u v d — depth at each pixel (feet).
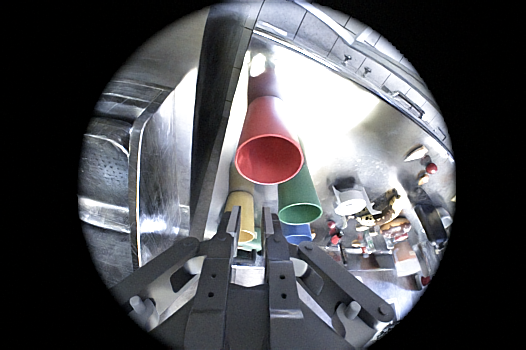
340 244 2.015
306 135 0.843
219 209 1.425
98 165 0.902
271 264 0.252
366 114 0.744
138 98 0.522
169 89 0.615
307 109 0.731
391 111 0.724
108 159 0.870
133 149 0.472
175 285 0.278
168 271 0.241
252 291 0.228
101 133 0.575
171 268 0.245
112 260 1.138
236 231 0.348
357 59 2.843
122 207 1.286
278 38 0.522
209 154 2.326
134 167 0.494
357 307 0.207
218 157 2.735
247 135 0.507
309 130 0.820
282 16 2.331
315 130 0.820
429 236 1.240
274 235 0.341
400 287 2.506
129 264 1.183
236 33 1.464
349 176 1.106
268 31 0.512
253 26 2.460
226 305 0.199
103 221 1.176
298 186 0.846
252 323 0.186
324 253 0.304
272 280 0.226
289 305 0.194
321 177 1.110
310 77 0.621
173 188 1.026
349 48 2.697
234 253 0.369
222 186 1.169
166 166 0.786
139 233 0.594
